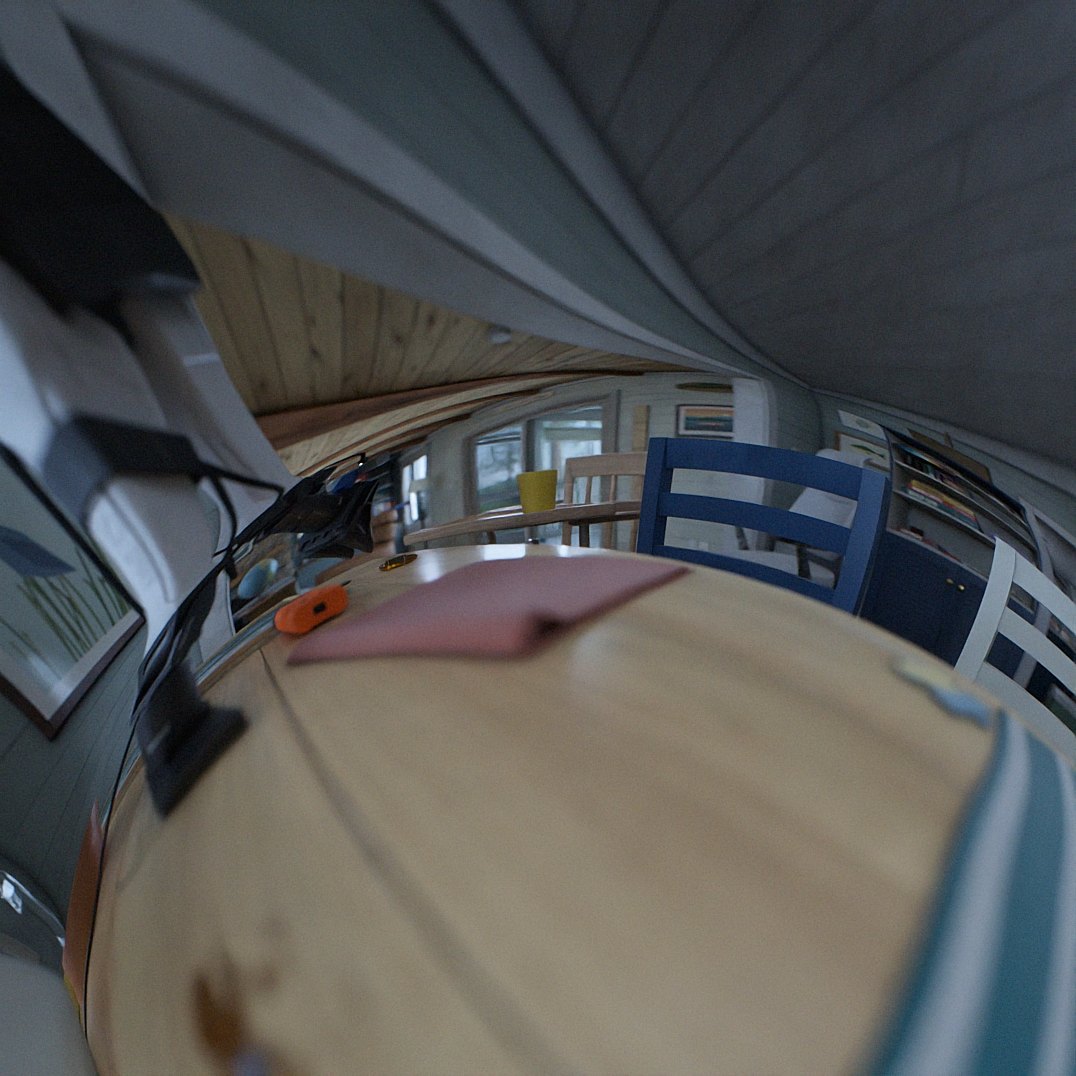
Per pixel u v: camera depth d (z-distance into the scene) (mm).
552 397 948
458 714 120
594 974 75
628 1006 72
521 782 101
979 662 382
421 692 131
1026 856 93
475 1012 71
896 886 88
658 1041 69
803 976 76
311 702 138
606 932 80
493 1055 67
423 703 126
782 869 89
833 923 82
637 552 558
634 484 1853
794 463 298
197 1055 60
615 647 147
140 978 67
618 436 1469
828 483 301
